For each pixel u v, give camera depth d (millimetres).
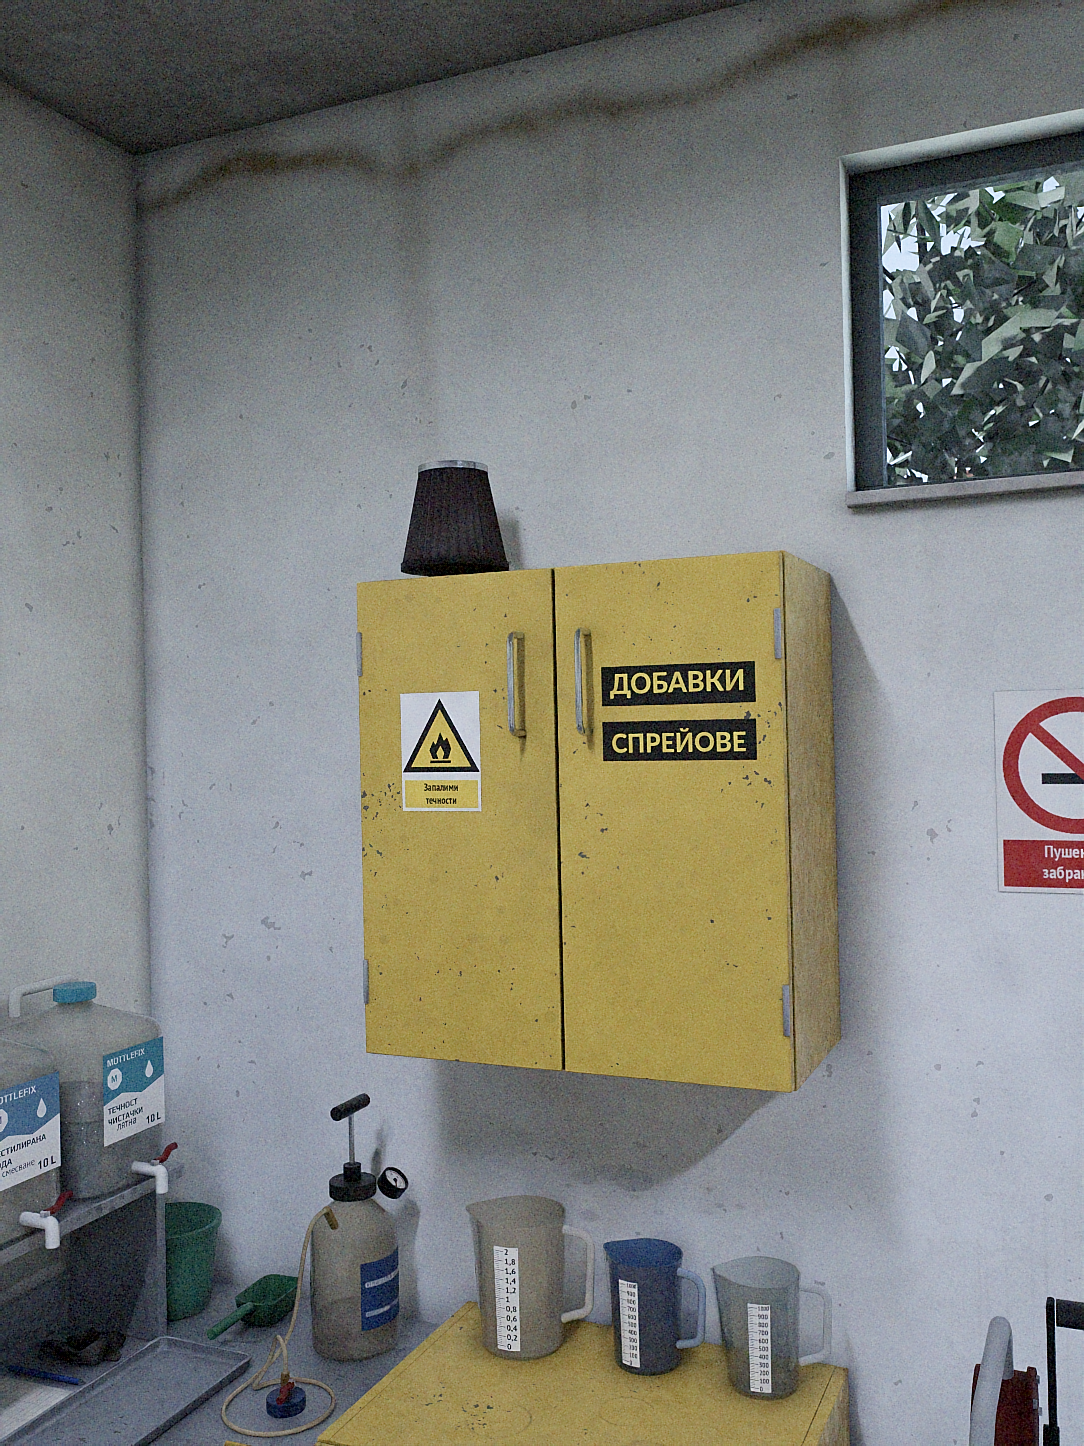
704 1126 1922
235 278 2263
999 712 1753
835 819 1833
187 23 1917
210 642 2286
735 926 1589
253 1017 2249
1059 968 1725
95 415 2245
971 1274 1770
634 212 1965
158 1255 2034
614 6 1897
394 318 2134
